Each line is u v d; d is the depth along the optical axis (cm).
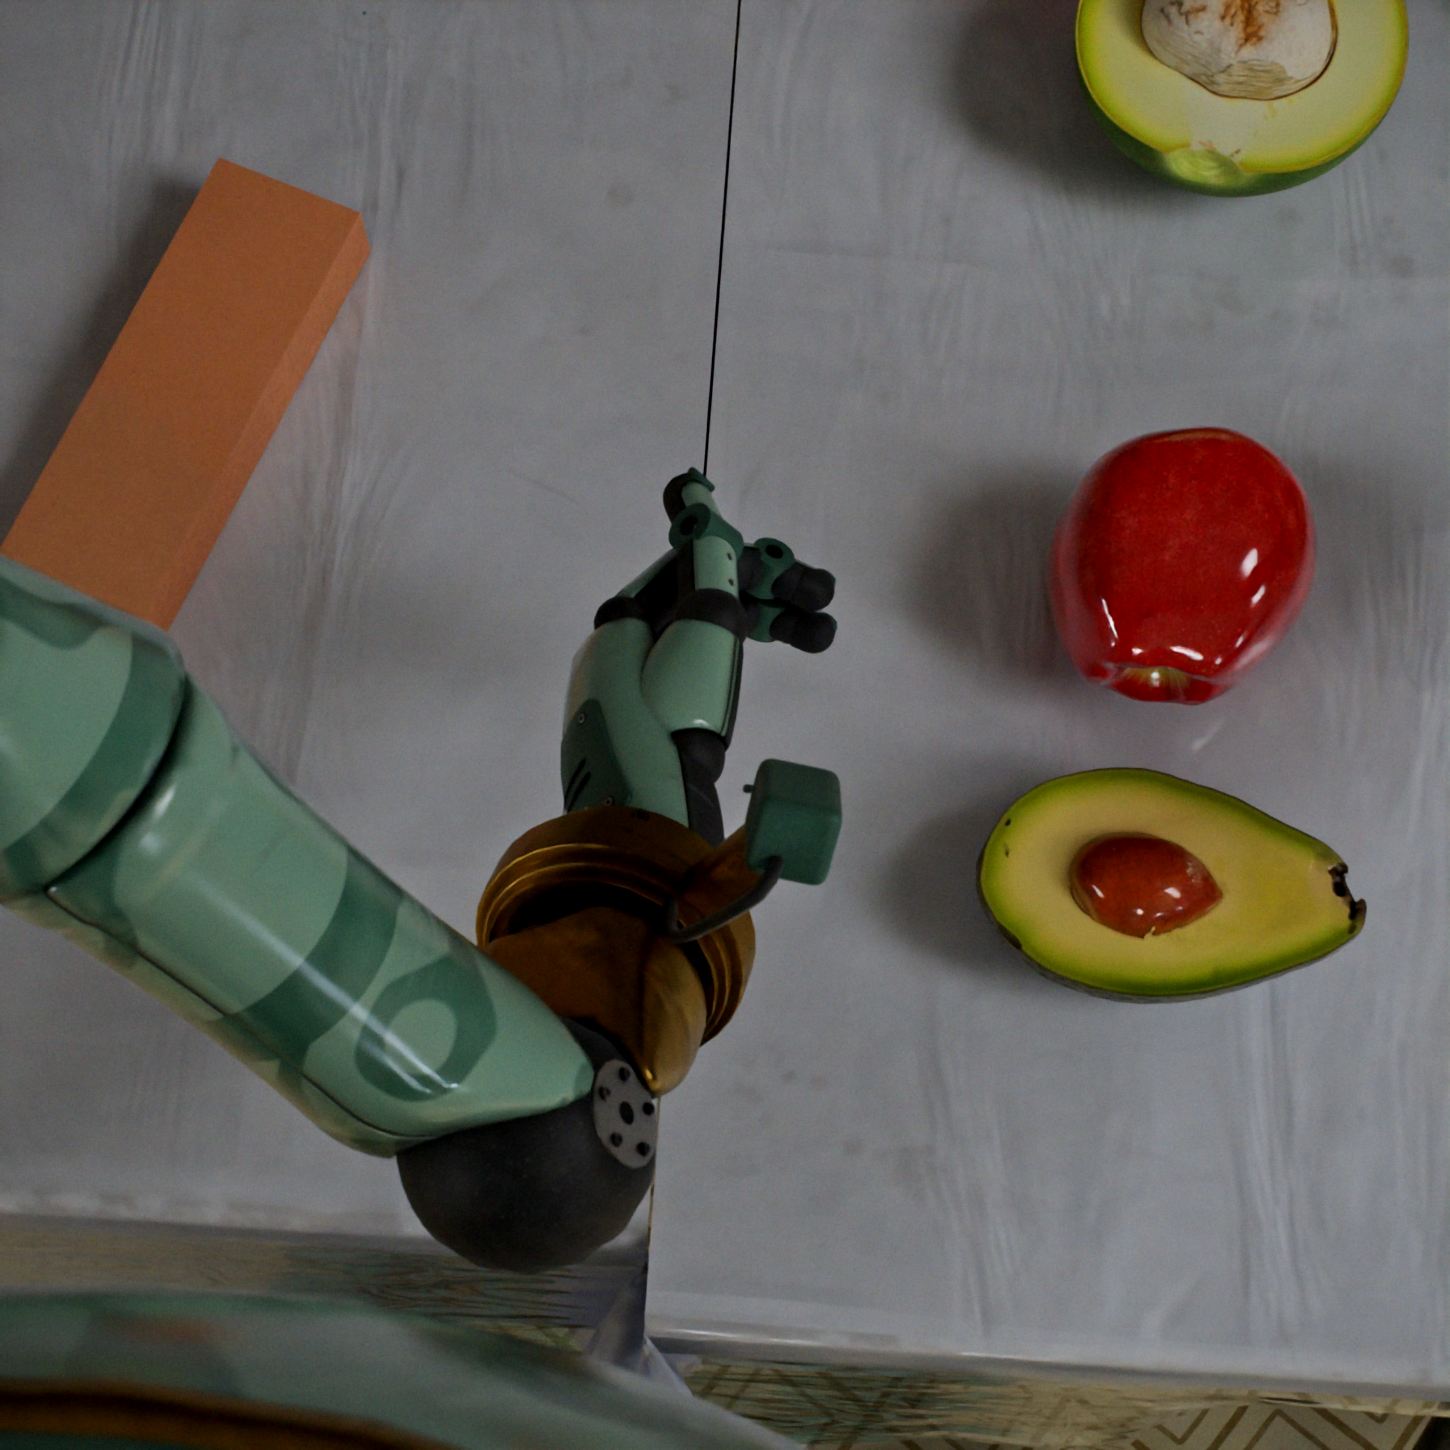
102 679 48.3
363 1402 23.4
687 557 71.2
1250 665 81.0
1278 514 79.9
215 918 51.4
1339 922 79.6
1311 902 79.8
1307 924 79.6
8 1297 25.8
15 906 50.6
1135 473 80.2
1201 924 79.6
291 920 52.4
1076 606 80.8
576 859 63.6
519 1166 57.4
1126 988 79.1
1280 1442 150.8
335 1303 27.4
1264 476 80.2
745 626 70.3
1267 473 80.3
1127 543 79.5
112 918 50.6
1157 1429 151.0
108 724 48.2
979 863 80.4
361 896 53.9
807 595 75.0
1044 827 80.6
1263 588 79.5
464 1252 59.0
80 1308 25.3
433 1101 55.5
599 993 61.2
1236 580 79.2
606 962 61.6
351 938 53.5
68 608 48.5
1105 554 79.8
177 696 49.9
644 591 71.9
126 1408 22.5
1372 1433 150.9
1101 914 79.3
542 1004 58.2
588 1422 24.4
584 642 71.3
